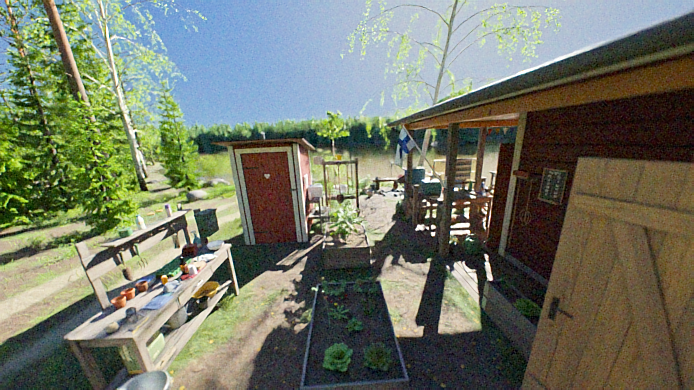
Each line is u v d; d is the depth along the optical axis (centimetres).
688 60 97.3
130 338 156.6
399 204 626.8
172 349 206.6
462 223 543.9
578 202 122.4
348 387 157.3
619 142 213.1
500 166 379.7
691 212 86.5
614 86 127.7
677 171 88.9
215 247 281.4
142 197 1018.7
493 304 251.0
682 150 169.3
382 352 175.7
